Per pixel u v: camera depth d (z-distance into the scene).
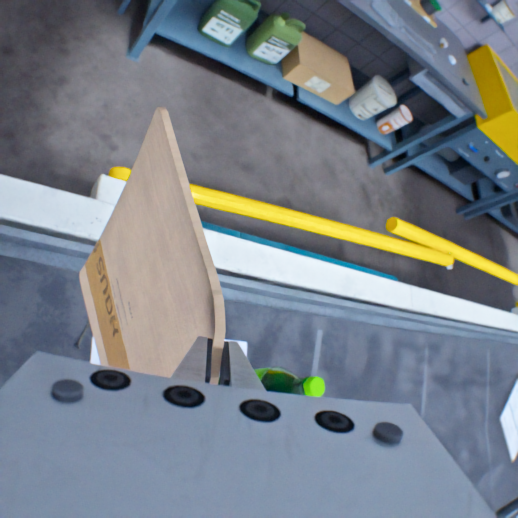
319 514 0.053
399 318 1.007
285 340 0.810
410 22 1.930
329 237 2.418
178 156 0.189
